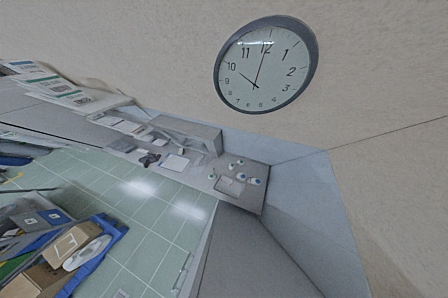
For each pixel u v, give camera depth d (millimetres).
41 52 541
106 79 573
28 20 372
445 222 181
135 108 848
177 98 512
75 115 974
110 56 400
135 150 1208
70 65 564
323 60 210
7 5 343
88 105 577
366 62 193
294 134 465
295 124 405
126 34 298
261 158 956
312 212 421
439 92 197
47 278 855
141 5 226
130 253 1136
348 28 166
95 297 944
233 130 626
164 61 339
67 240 1033
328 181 415
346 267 267
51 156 2021
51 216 1140
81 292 962
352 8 150
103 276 1026
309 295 265
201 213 1396
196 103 497
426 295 170
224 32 222
